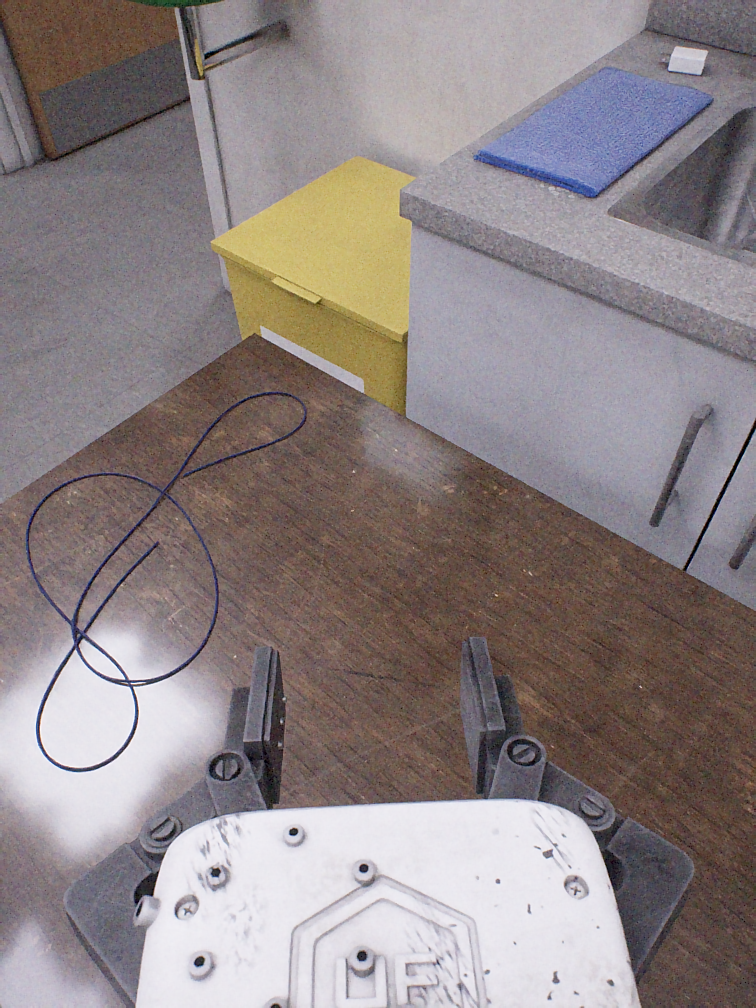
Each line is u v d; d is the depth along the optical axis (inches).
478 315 36.70
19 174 107.50
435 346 39.81
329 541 30.52
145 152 111.47
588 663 27.06
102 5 104.81
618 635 27.76
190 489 32.29
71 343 83.86
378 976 6.07
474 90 55.87
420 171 63.13
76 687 26.57
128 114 115.27
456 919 6.43
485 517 31.26
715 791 24.21
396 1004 5.94
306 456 33.47
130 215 100.56
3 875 22.75
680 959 21.30
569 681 26.62
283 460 33.33
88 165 109.08
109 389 79.10
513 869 6.81
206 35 68.96
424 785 24.36
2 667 27.07
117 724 25.70
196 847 7.07
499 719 8.80
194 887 6.77
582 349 34.07
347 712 25.93
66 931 21.80
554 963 6.17
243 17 65.14
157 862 7.94
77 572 29.63
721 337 28.87
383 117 62.25
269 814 7.31
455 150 59.86
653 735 25.37
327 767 24.74
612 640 27.63
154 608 28.58
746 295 29.11
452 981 6.07
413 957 6.18
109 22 106.64
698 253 30.91
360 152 65.88
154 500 31.92
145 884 7.79
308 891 6.66
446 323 38.34
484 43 53.33
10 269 92.84
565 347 34.59
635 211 32.86
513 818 7.22
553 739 25.30
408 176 62.09
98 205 102.18
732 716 25.79
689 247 31.19
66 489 32.33
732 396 30.83
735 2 42.30
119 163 109.42
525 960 6.18
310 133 68.14
